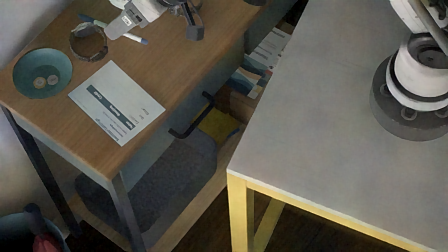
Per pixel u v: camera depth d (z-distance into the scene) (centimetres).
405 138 143.0
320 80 149.3
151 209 209.7
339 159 142.2
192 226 226.5
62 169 205.4
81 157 147.7
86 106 152.2
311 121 145.7
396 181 140.1
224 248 223.4
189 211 209.6
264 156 142.9
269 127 145.4
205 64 155.5
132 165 153.5
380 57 151.1
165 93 153.0
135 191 212.0
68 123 150.8
